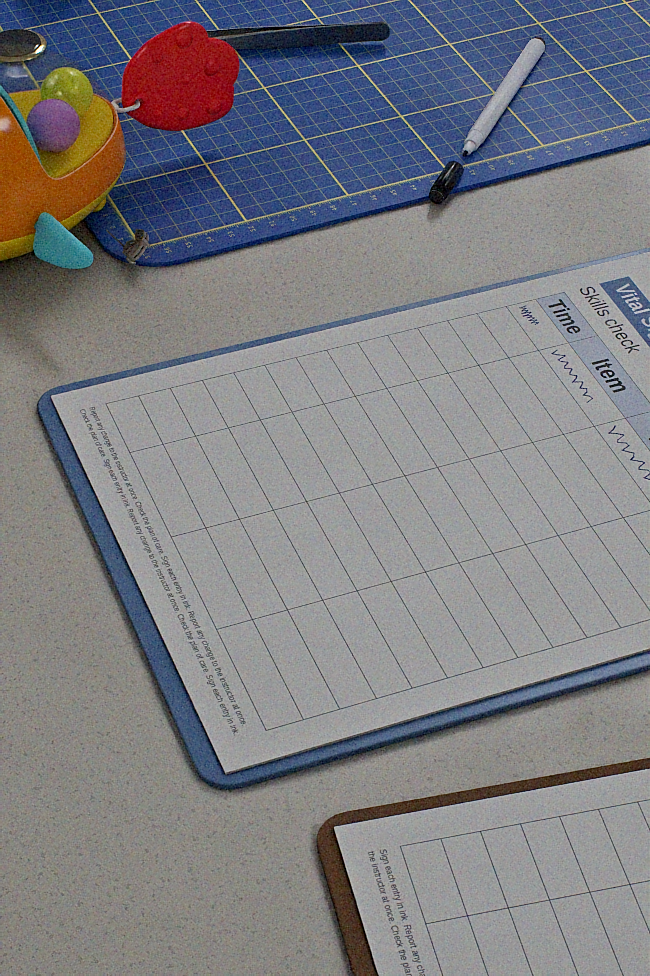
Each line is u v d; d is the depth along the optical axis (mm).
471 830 748
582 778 766
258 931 723
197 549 849
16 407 919
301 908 730
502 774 772
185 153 1052
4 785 769
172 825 755
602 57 1115
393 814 755
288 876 739
